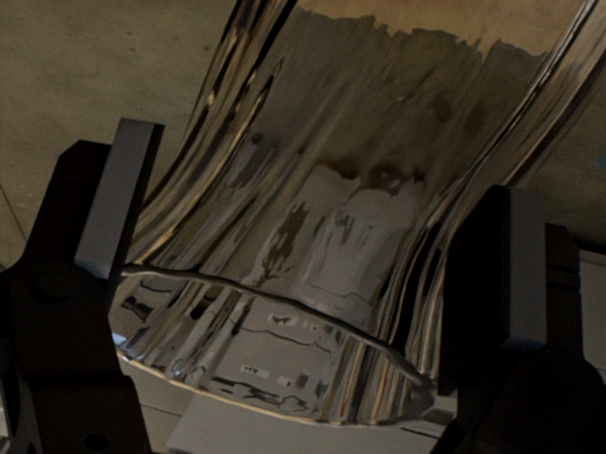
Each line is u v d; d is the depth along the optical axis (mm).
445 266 191
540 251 167
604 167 1828
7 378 165
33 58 2142
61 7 1945
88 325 149
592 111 1704
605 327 1952
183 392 2990
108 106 2217
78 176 172
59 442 133
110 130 2307
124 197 165
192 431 1966
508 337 157
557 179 1909
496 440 145
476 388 164
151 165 169
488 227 174
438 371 178
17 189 2756
